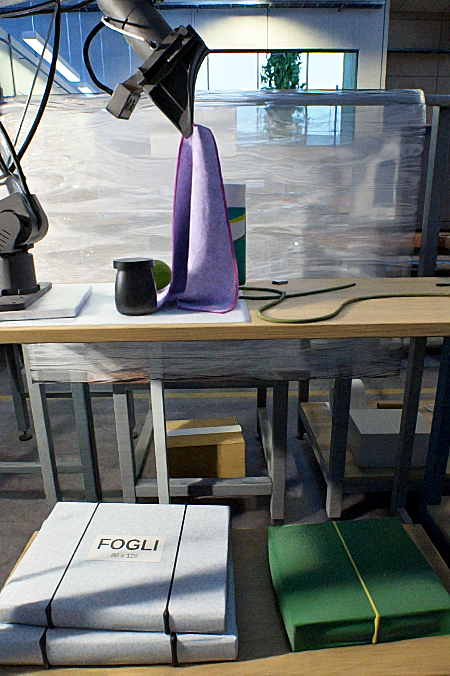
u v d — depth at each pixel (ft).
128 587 2.508
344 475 4.222
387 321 1.771
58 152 14.170
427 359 9.224
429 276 3.245
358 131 30.697
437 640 2.532
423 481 3.817
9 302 1.899
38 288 2.191
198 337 1.759
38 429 3.580
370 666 2.396
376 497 4.780
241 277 2.602
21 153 1.911
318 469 5.337
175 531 2.964
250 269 24.490
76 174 11.935
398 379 8.153
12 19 28.428
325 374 8.476
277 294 2.393
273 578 2.856
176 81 1.888
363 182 4.576
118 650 2.366
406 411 3.573
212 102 2.764
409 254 3.587
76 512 3.165
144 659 2.392
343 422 4.023
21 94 13.056
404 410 3.613
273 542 3.068
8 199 1.933
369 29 28.830
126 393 3.927
